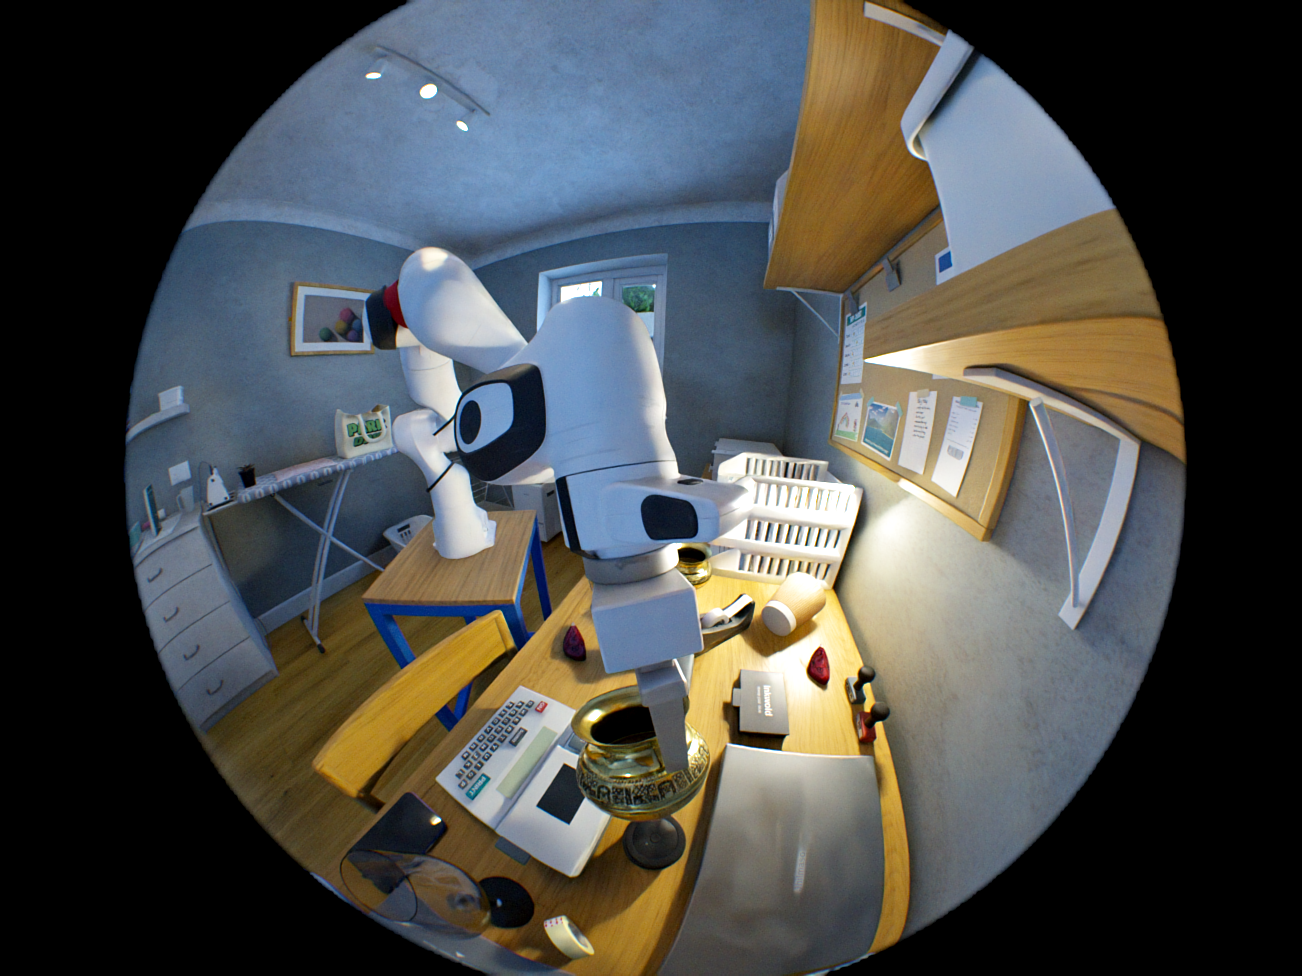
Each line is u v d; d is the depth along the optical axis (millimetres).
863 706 308
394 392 1530
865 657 414
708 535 128
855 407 626
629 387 163
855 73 80
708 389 1692
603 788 131
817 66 90
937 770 142
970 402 241
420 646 1014
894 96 86
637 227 1501
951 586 254
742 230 1356
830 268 564
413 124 428
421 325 239
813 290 722
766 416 1638
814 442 1008
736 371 1616
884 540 453
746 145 787
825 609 542
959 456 264
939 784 125
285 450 855
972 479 238
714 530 127
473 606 510
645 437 169
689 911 78
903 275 364
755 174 978
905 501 402
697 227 1417
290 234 513
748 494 167
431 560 607
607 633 131
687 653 138
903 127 52
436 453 579
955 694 181
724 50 320
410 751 547
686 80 473
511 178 982
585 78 452
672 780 134
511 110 543
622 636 132
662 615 137
